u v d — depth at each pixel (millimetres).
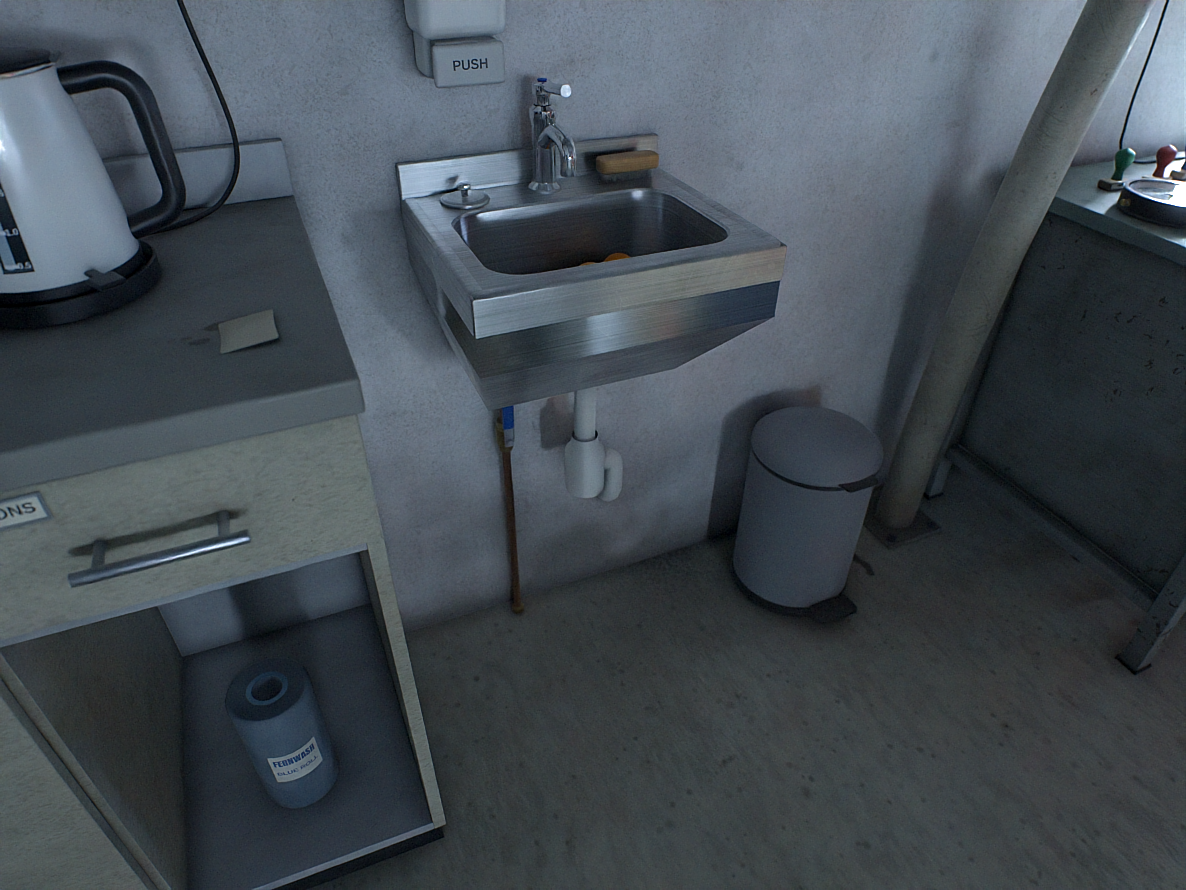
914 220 1490
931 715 1410
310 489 697
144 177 921
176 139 931
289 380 631
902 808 1267
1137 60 1487
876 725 1394
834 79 1247
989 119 1422
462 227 1024
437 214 1021
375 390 1235
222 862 1068
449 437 1343
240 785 1162
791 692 1453
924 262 1565
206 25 879
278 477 677
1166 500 1380
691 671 1492
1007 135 1462
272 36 911
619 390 1435
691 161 1229
